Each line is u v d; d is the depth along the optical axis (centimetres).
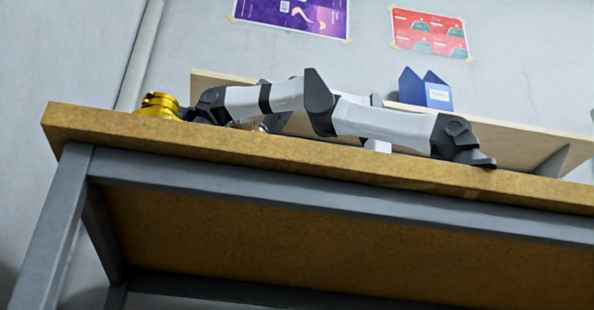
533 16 215.8
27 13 80.1
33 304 57.4
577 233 77.4
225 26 178.4
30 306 57.2
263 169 72.7
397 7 201.7
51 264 60.0
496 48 200.3
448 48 194.5
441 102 147.9
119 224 95.0
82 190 66.3
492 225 75.2
